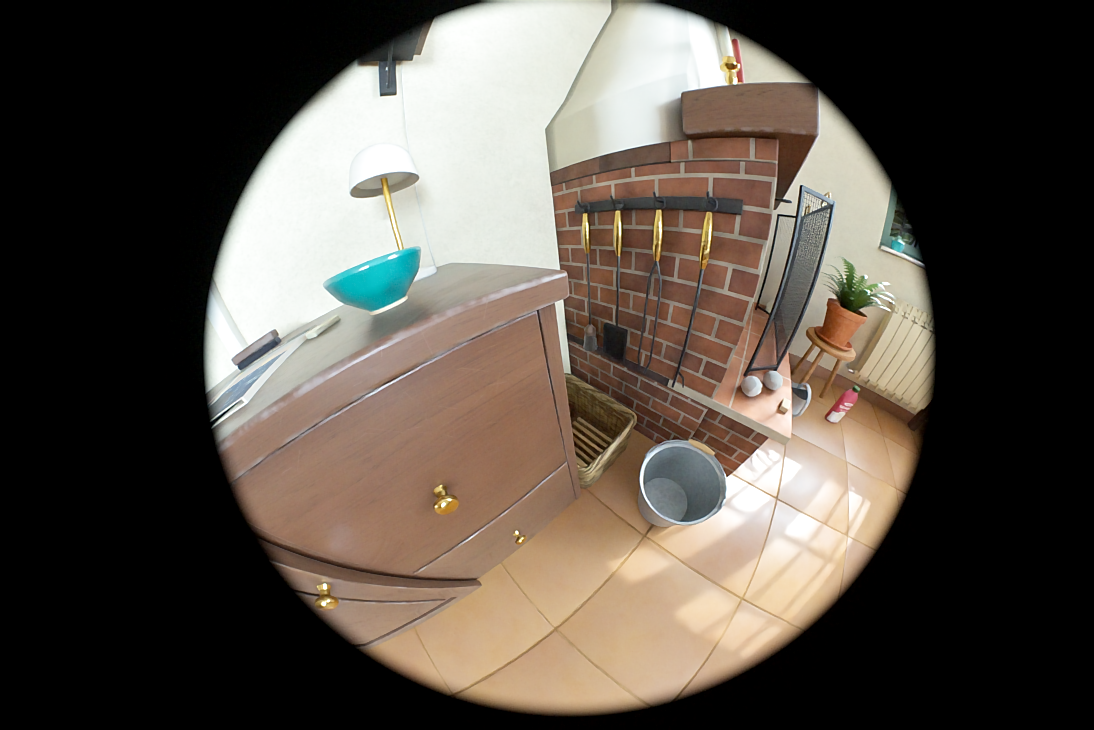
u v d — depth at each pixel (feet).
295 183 0.440
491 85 0.919
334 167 0.590
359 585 0.312
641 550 1.524
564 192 1.793
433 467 0.547
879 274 1.298
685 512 1.755
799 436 2.080
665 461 1.978
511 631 0.901
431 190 1.169
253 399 0.176
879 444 1.249
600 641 0.821
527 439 0.847
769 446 2.132
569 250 2.168
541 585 1.307
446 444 0.560
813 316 2.708
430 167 1.067
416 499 0.526
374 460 0.394
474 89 0.870
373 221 0.979
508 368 0.638
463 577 0.965
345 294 0.386
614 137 1.150
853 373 2.093
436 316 0.400
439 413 0.512
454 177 1.233
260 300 0.524
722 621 0.723
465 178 1.296
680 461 1.921
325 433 0.284
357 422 0.344
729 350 1.391
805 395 2.242
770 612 0.593
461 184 1.301
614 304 2.088
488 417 0.649
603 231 1.742
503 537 1.082
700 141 0.804
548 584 1.316
